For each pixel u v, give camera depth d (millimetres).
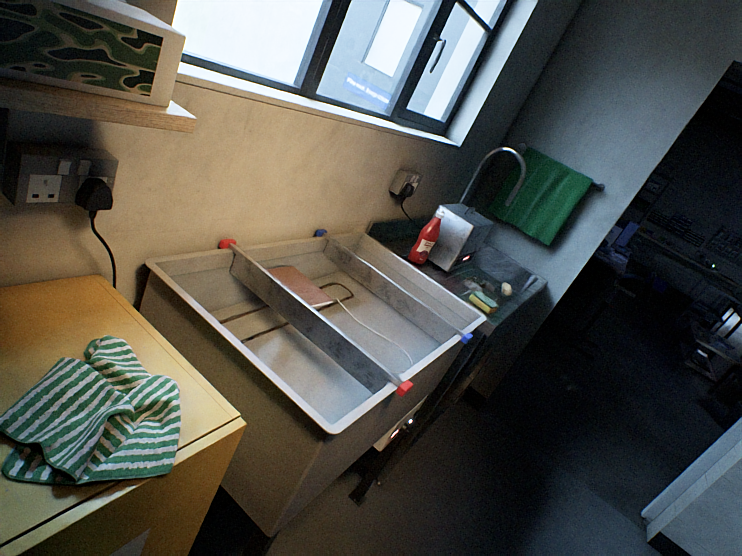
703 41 2002
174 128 595
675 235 8440
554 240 2435
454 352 1475
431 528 1909
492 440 2610
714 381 5008
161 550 799
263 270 1121
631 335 5703
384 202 1786
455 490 2153
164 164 909
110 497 580
